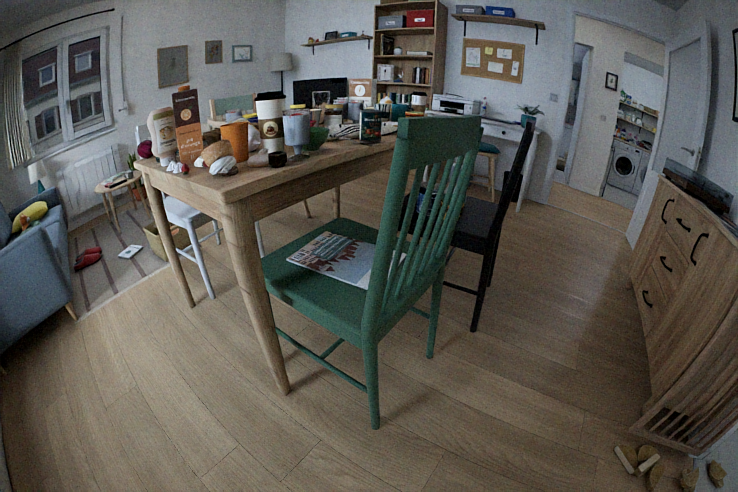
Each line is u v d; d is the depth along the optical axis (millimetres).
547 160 2443
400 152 377
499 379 1004
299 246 893
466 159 637
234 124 649
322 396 943
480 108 2463
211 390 908
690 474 394
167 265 1550
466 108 2298
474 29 2169
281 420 850
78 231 1972
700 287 583
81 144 1803
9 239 975
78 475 445
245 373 993
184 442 715
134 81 2030
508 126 2065
